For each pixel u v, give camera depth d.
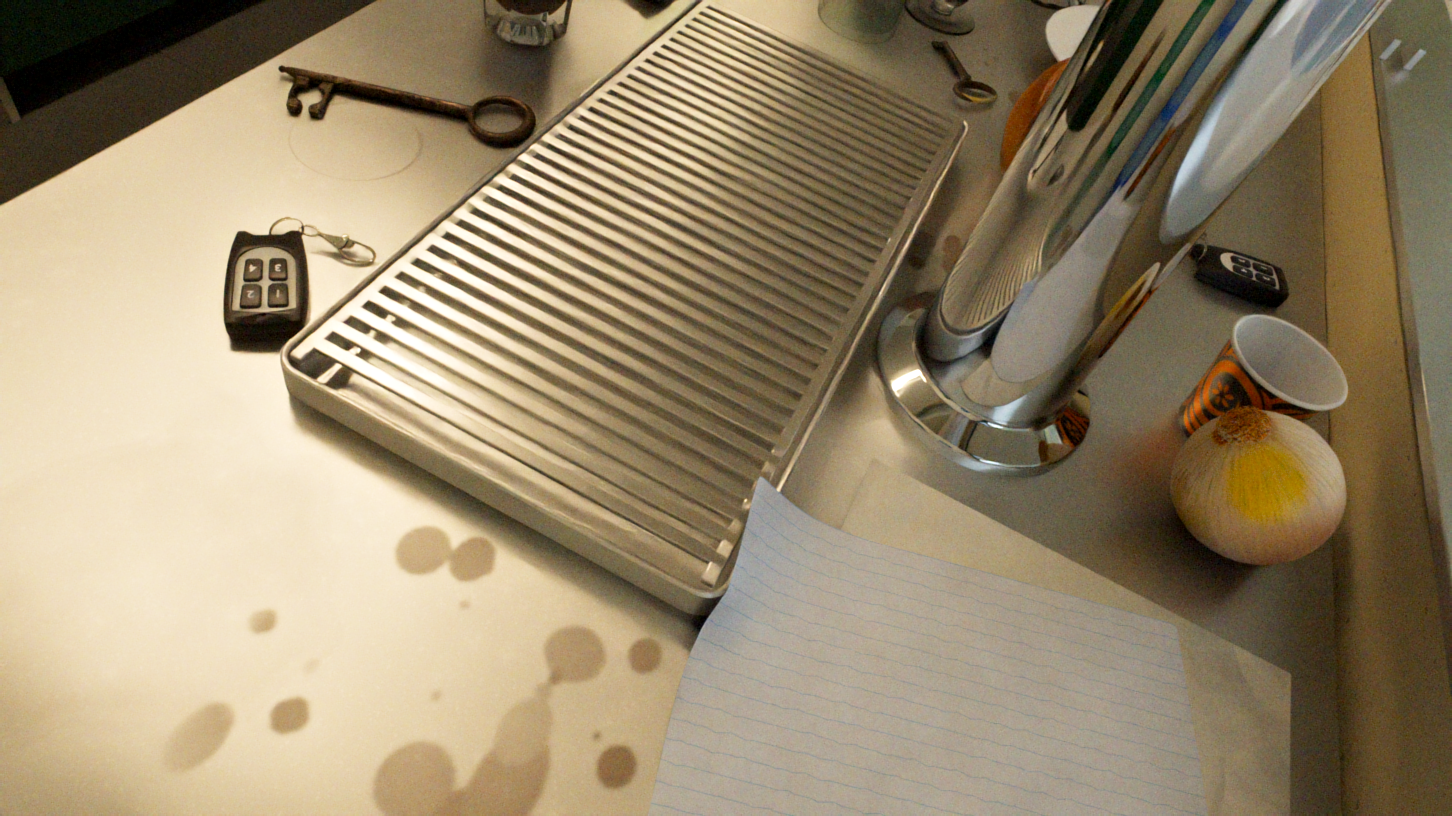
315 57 0.517
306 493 0.353
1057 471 0.454
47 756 0.280
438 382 0.370
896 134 0.568
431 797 0.297
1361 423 0.540
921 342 0.456
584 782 0.311
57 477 0.334
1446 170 0.630
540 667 0.332
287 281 0.400
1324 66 0.301
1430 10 0.832
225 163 0.450
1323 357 0.469
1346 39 0.294
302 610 0.325
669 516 0.381
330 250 0.431
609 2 0.629
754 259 0.463
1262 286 0.580
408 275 0.403
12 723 0.283
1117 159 0.334
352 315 0.381
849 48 0.668
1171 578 0.429
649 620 0.354
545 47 0.577
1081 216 0.354
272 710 0.302
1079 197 0.351
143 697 0.296
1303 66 0.297
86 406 0.353
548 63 0.567
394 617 0.331
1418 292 0.521
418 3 0.574
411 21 0.560
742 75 0.567
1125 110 0.324
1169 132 0.319
